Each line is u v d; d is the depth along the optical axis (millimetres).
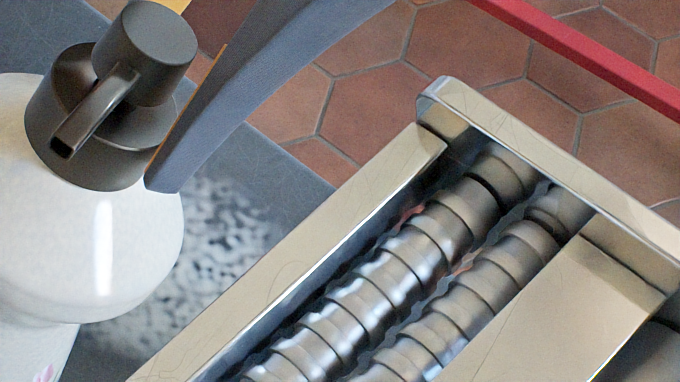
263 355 489
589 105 1814
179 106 688
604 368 454
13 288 317
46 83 314
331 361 476
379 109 1836
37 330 347
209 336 469
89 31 720
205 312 474
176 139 308
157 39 305
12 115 326
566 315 463
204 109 302
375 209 492
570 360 454
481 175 504
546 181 474
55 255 318
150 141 316
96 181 318
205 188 660
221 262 637
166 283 632
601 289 467
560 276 471
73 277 321
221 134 310
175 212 350
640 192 1734
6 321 340
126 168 317
